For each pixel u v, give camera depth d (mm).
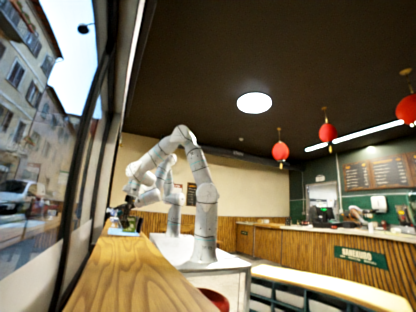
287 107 3104
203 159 1194
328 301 1749
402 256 2066
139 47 1440
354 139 4090
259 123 3788
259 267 2240
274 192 6312
